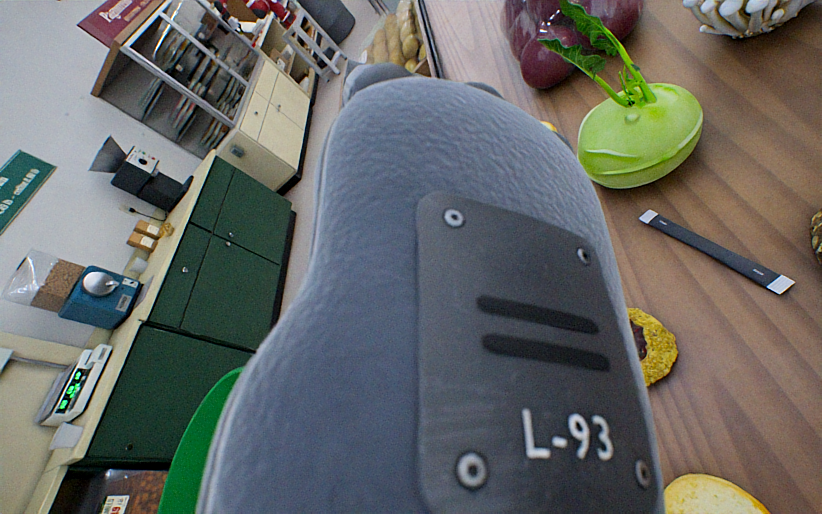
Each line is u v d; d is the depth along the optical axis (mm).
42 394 1903
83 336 2184
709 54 334
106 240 2508
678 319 264
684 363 251
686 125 272
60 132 2566
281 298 2845
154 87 3008
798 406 207
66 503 1809
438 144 56
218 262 2441
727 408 227
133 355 1823
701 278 265
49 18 2856
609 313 52
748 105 293
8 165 2241
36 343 1968
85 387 1751
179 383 1937
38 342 1976
